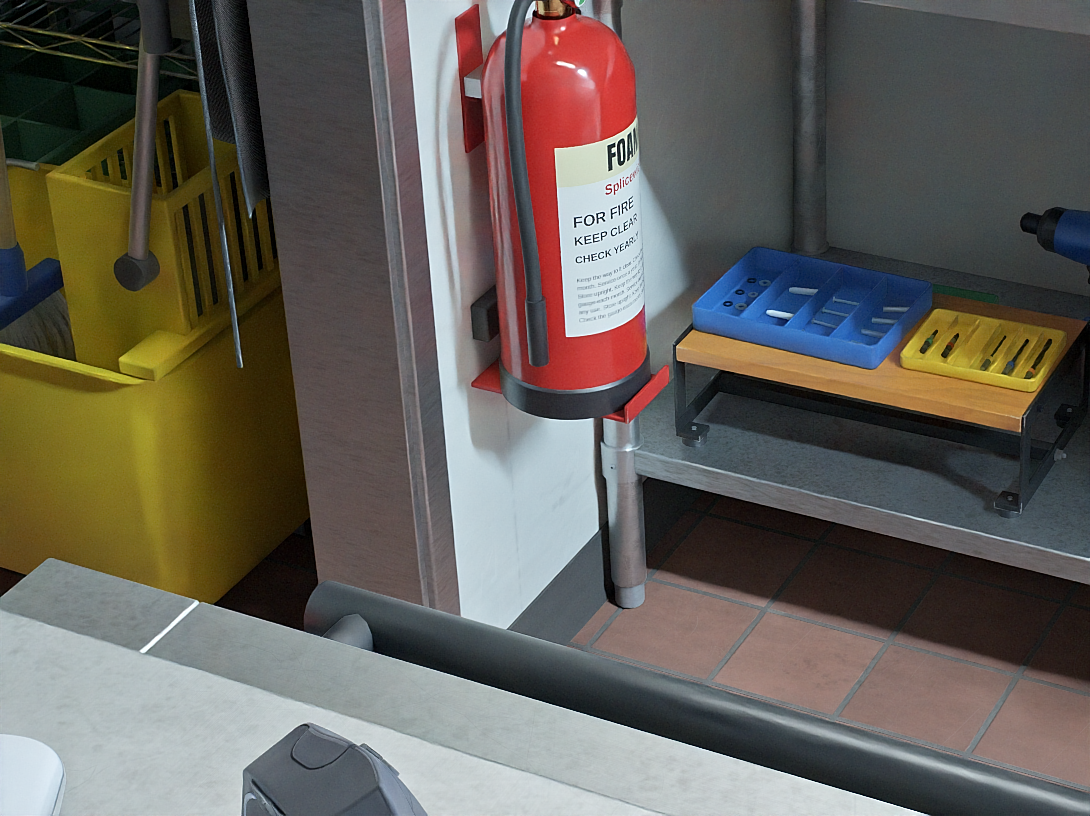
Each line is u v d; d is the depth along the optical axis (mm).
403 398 2524
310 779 646
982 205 3206
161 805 745
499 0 2535
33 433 2887
